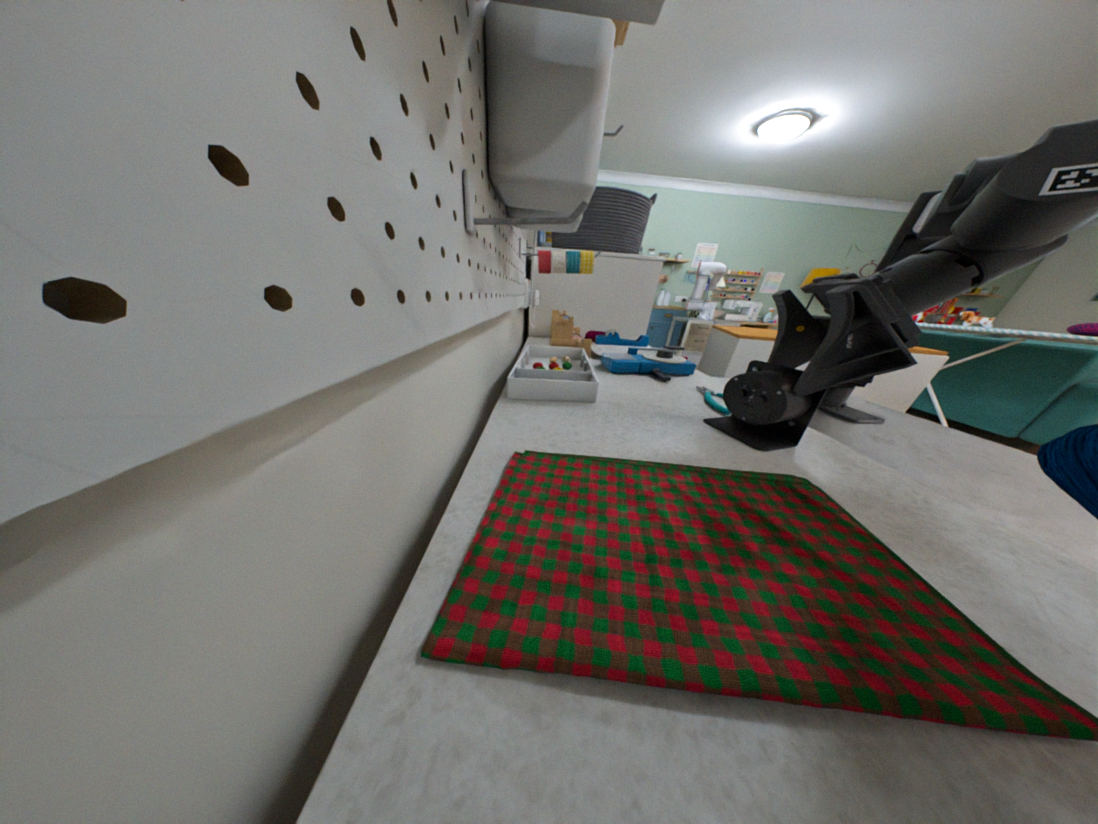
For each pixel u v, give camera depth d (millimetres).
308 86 61
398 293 104
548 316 963
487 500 202
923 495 242
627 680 108
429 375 202
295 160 58
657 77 1639
